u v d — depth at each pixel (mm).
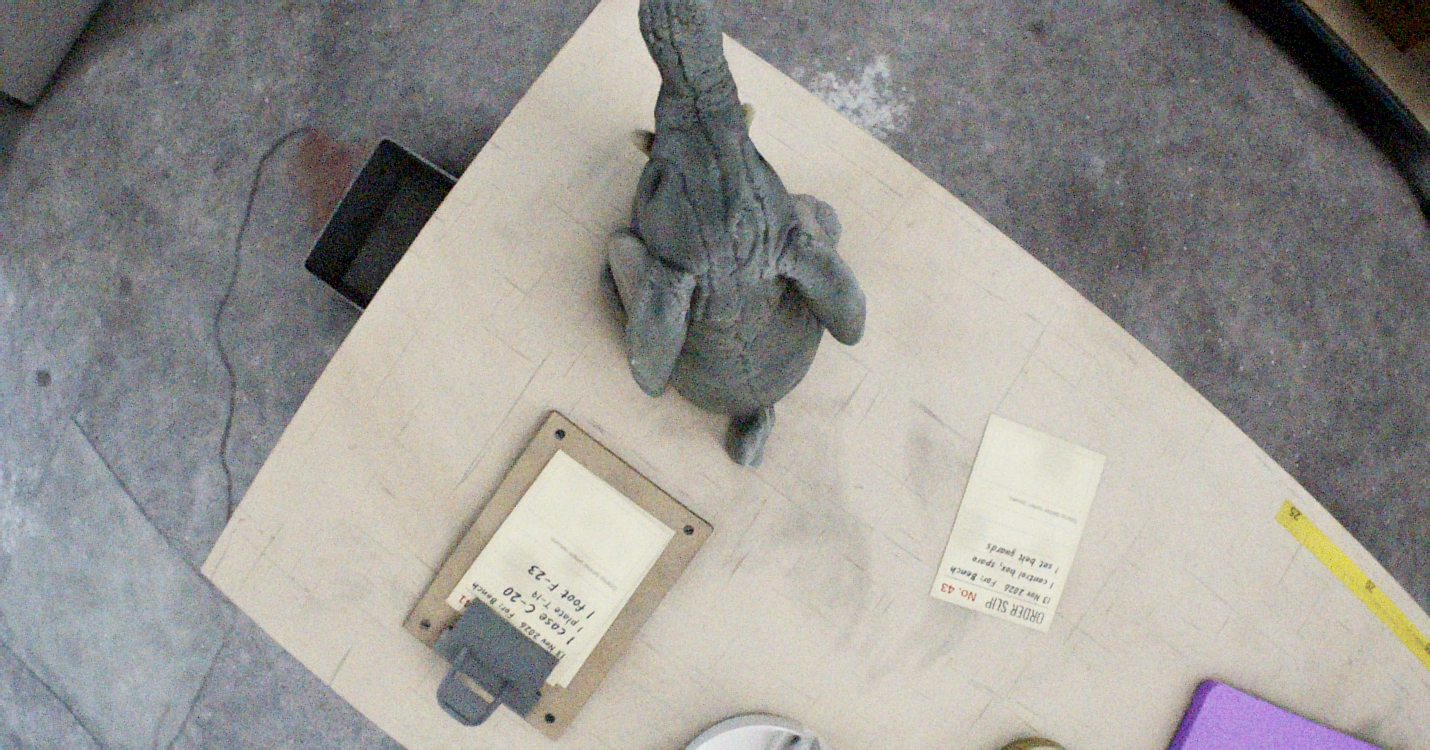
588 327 706
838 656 695
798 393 705
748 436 674
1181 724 693
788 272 517
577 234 709
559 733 679
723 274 508
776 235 506
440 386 703
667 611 696
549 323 706
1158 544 701
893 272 710
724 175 492
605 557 683
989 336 708
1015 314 709
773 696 693
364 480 699
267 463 698
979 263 711
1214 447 705
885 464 703
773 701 693
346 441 700
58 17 1529
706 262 502
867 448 703
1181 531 702
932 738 693
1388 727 694
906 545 700
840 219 711
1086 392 707
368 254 1607
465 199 710
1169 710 695
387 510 698
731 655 695
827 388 705
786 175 713
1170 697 695
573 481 685
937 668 695
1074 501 701
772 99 715
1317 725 654
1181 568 700
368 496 698
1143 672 696
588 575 682
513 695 670
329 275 1546
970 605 696
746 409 643
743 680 694
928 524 701
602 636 683
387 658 692
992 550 699
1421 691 696
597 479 685
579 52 716
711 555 698
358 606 694
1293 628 699
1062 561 699
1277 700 695
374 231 1609
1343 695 696
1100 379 707
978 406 705
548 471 685
